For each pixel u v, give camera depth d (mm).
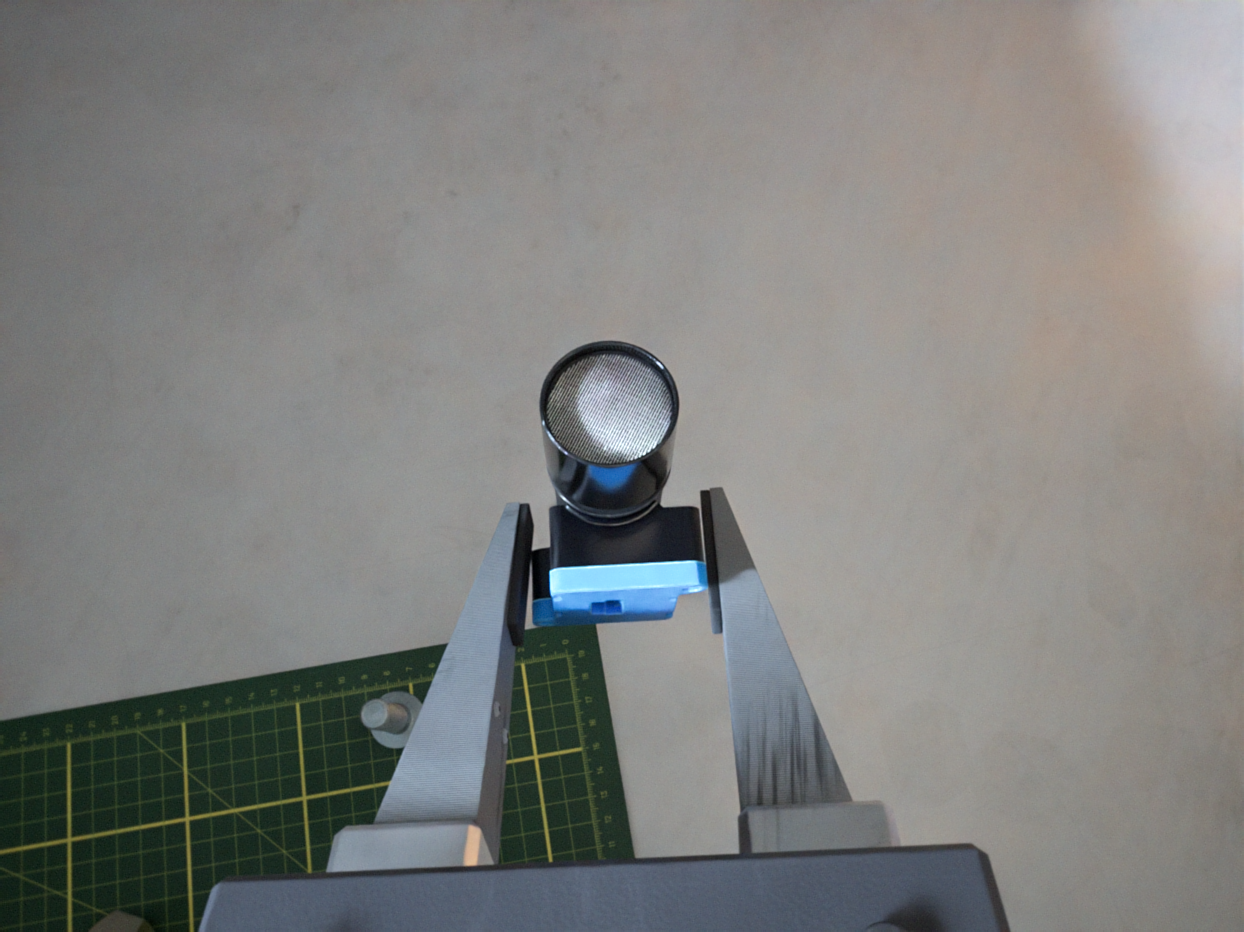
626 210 506
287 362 484
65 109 530
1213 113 516
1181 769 420
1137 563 446
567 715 428
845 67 529
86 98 532
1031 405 470
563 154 516
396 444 470
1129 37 532
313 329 489
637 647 439
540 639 438
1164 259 492
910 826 415
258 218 508
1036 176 507
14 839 417
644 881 112
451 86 530
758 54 533
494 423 472
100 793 422
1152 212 500
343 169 516
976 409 470
